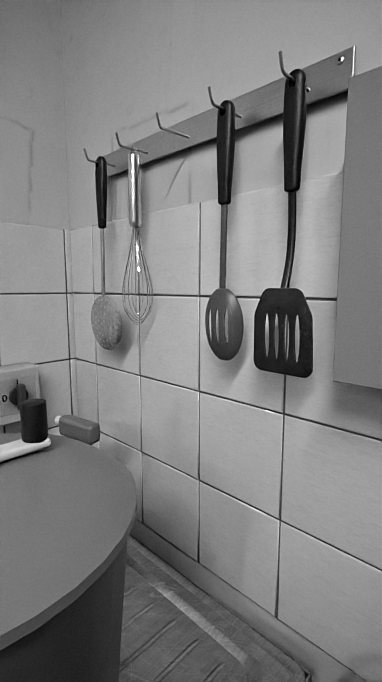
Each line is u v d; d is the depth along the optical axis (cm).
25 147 75.3
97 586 29.2
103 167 65.1
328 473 45.5
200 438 60.5
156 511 70.7
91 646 29.6
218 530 59.7
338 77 39.4
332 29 40.5
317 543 47.5
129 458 75.5
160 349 65.3
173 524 67.5
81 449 42.1
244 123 48.0
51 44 77.0
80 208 79.8
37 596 24.3
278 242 47.2
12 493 31.2
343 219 34.6
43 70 76.4
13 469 35.1
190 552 65.0
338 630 46.6
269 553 53.0
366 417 41.7
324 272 43.4
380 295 33.0
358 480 43.0
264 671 46.1
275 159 46.8
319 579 47.8
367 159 32.6
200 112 54.4
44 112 77.3
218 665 47.3
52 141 79.1
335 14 40.1
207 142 54.0
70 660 27.5
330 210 42.2
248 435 53.6
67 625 26.6
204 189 55.3
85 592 27.9
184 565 67.1
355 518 43.7
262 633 55.8
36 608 23.8
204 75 53.2
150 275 65.3
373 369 34.0
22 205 75.9
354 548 44.1
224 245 48.0
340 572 45.6
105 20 67.7
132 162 58.7
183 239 58.8
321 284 43.8
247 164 49.7
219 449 57.8
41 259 79.4
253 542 54.8
